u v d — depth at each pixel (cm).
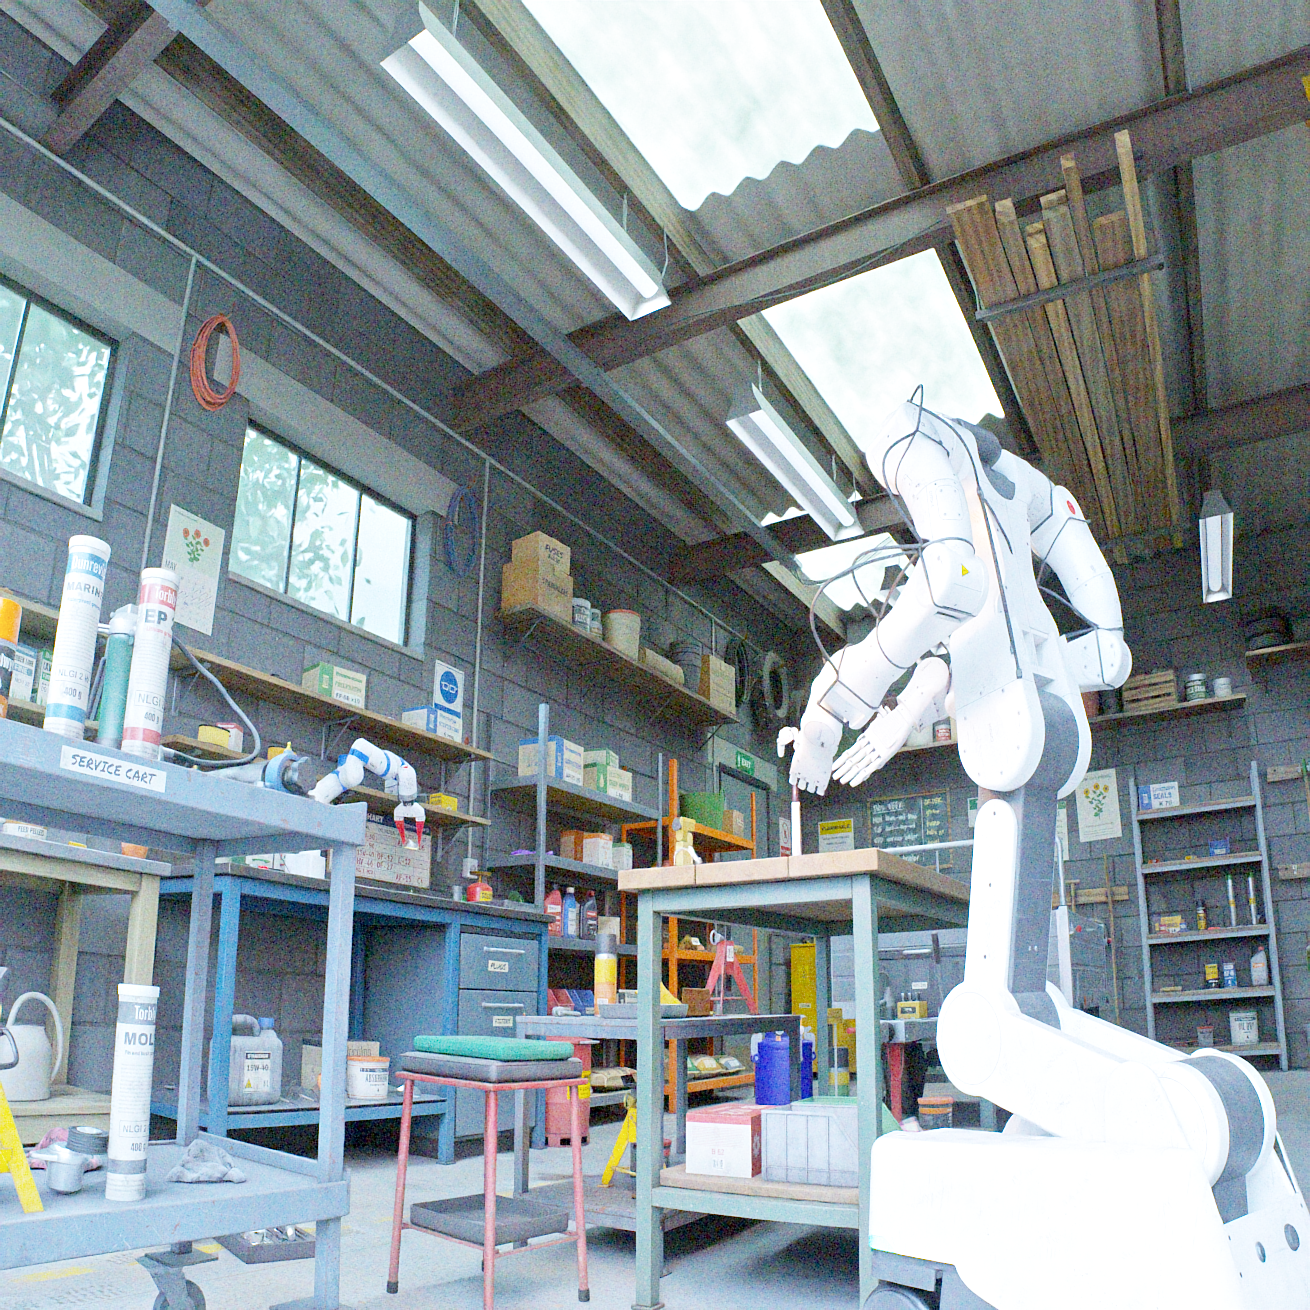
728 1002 720.6
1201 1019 665.7
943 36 340.3
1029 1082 140.2
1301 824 654.1
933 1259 130.4
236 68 300.4
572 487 624.2
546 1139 445.5
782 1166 195.5
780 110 377.2
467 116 317.4
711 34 347.0
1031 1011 150.3
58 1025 262.0
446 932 389.7
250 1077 305.7
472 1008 392.8
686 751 711.7
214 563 383.3
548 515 597.0
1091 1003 482.7
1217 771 695.7
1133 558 765.0
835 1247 245.0
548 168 340.0
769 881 200.9
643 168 411.7
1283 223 416.8
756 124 388.3
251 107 358.0
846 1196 181.1
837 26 319.5
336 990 150.8
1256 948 654.7
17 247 319.3
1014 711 153.3
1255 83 320.7
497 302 419.0
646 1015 209.8
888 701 835.5
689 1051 662.7
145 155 370.7
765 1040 478.6
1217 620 717.1
